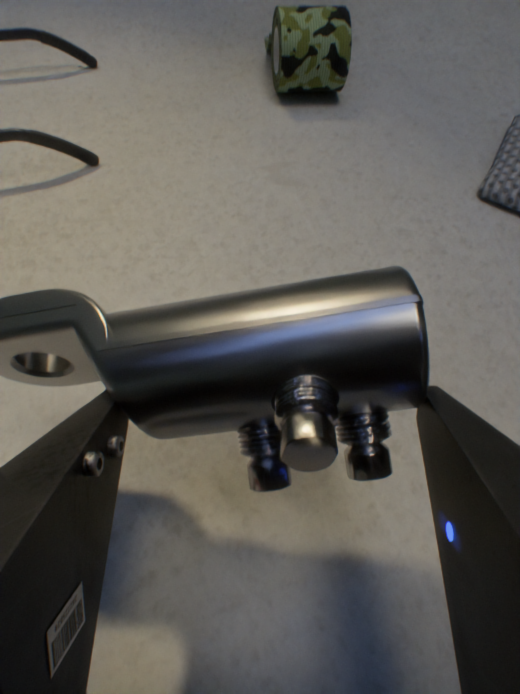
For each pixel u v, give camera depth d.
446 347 0.242
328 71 0.319
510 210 0.297
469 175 0.313
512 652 0.078
